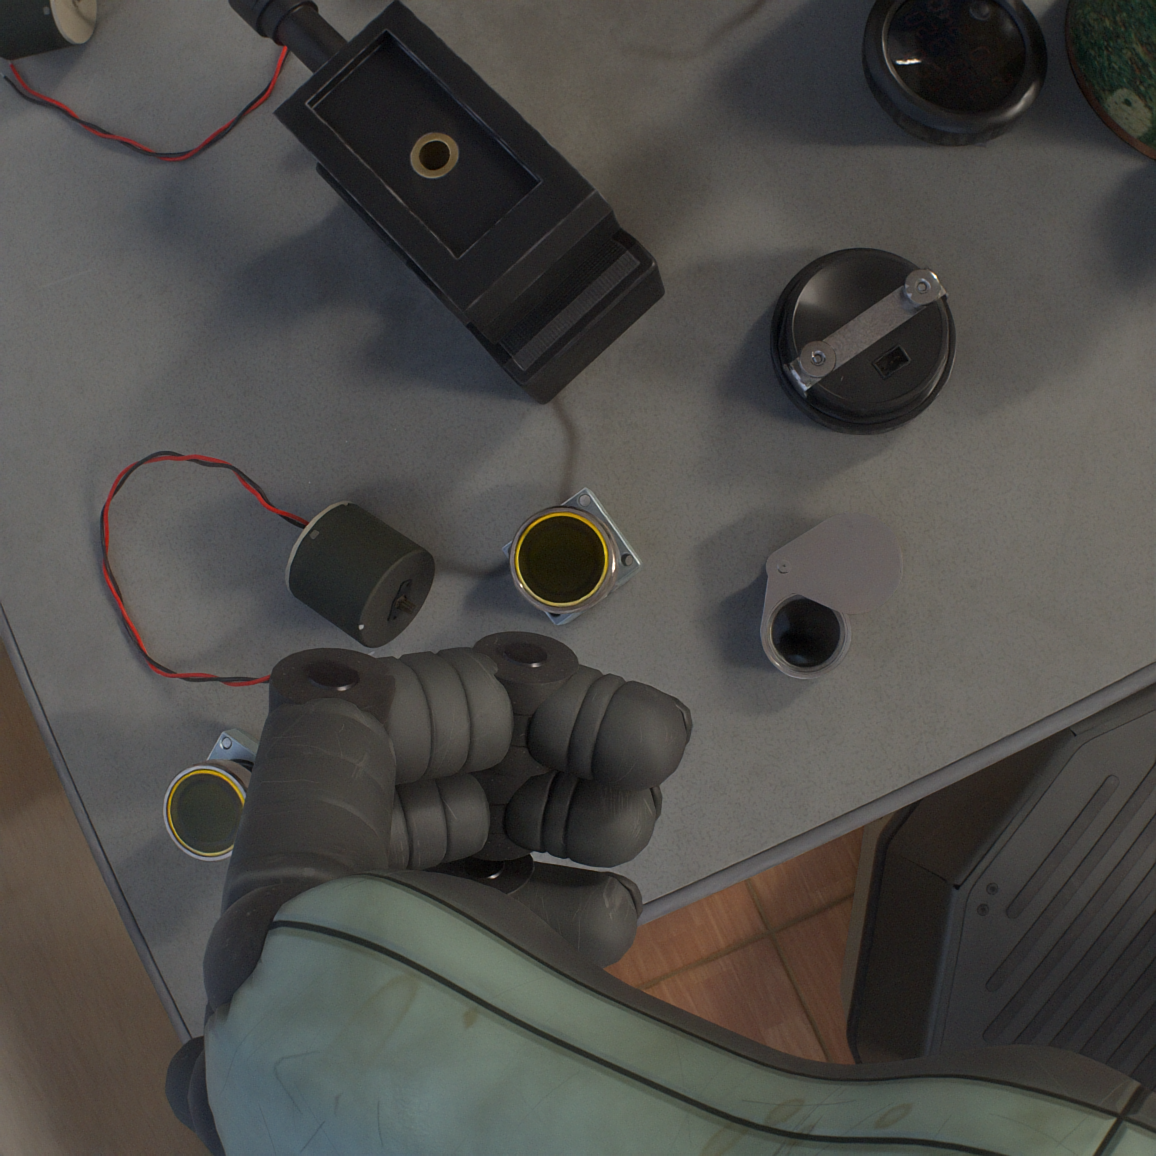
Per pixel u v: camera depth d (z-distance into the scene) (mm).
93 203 399
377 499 384
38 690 400
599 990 133
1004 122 326
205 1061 158
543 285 316
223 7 393
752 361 368
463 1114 123
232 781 347
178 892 393
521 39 378
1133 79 316
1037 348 356
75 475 398
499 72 379
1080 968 817
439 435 381
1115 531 352
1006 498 357
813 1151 113
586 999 131
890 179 362
